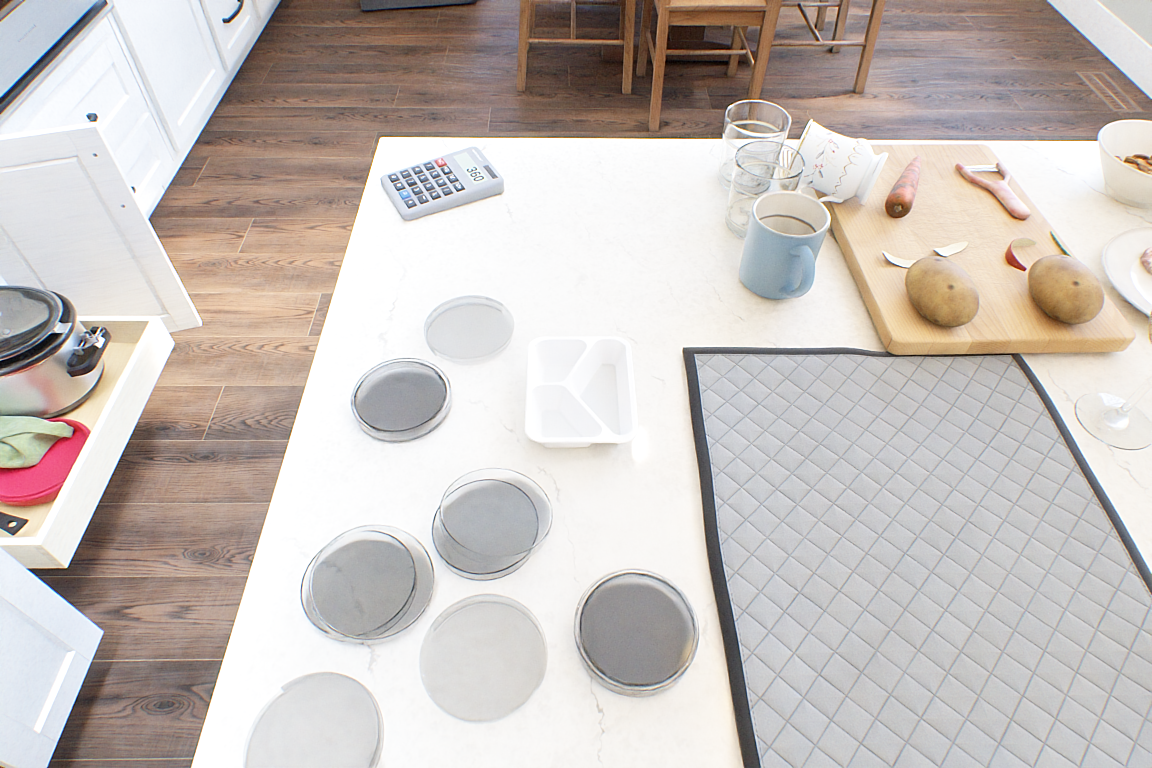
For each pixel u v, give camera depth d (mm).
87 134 1486
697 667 573
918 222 912
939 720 544
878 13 2789
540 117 2871
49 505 1467
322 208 2463
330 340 800
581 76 3096
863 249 874
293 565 624
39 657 1213
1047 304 777
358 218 943
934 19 3522
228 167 2614
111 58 2060
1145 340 818
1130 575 619
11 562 1139
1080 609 603
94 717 1397
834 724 541
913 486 680
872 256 865
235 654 574
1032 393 752
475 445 710
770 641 578
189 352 2022
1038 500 671
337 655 575
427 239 917
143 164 2232
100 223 1630
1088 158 1062
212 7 2656
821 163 896
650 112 2780
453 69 3120
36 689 1206
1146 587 612
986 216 923
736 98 2992
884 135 2821
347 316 824
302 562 626
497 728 541
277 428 1855
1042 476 687
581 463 698
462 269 880
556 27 3404
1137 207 983
